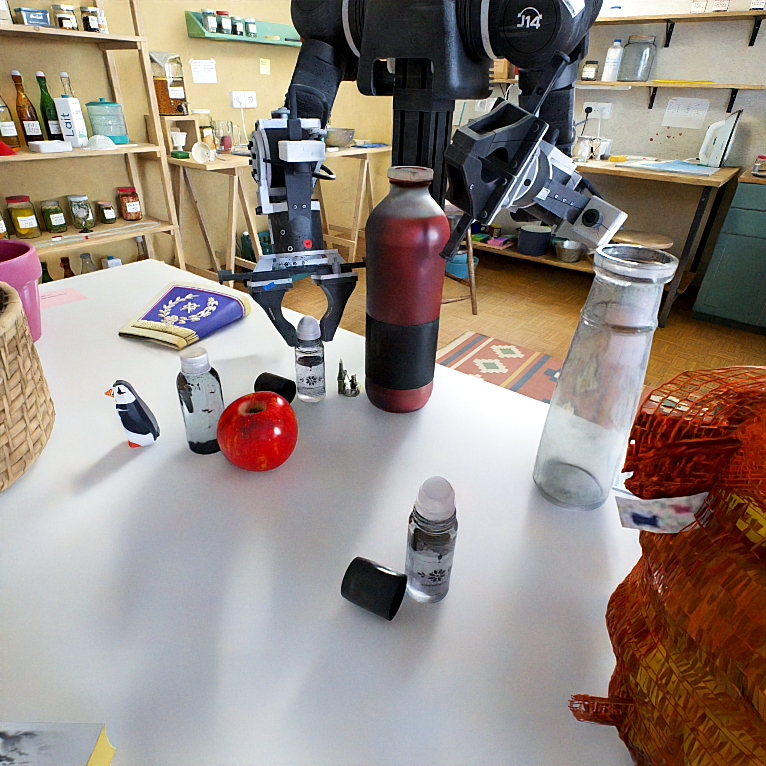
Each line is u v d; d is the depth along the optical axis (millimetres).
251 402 483
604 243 486
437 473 499
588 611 371
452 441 545
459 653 341
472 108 3589
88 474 483
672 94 2857
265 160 495
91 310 822
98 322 783
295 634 349
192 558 402
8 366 435
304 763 283
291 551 411
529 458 524
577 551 420
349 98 3599
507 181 405
